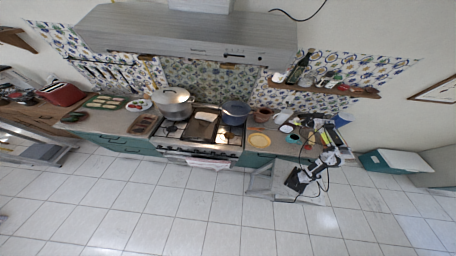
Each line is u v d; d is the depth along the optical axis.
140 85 1.154
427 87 0.945
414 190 1.742
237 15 0.558
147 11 0.518
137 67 1.066
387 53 0.778
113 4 0.547
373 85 0.975
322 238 1.337
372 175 1.853
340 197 1.622
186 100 1.017
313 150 1.070
